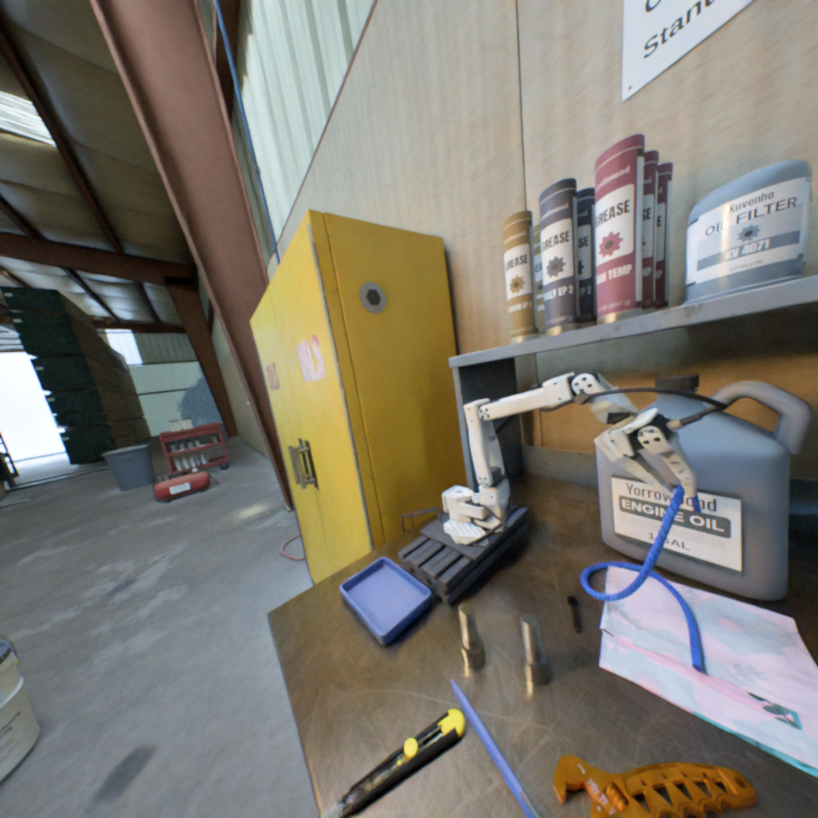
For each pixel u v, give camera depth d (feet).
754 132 1.549
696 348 1.842
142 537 9.848
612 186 1.360
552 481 2.593
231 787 3.169
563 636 1.199
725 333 1.740
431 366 3.079
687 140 1.719
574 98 2.083
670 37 1.701
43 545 10.720
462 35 2.629
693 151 1.709
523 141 2.406
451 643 1.239
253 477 14.924
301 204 6.014
